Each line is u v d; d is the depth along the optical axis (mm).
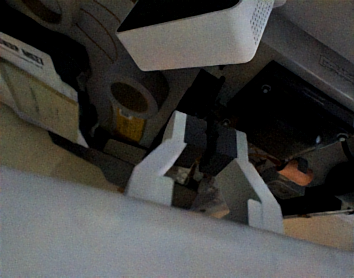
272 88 246
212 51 162
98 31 412
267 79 244
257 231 73
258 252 68
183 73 408
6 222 54
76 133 586
